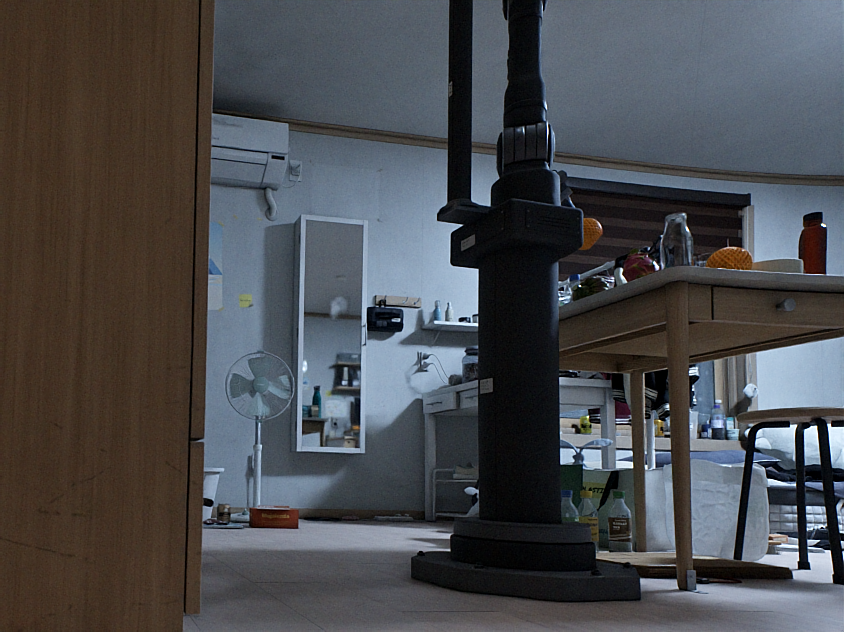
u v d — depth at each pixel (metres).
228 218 3.836
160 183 0.813
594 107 3.762
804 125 4.014
